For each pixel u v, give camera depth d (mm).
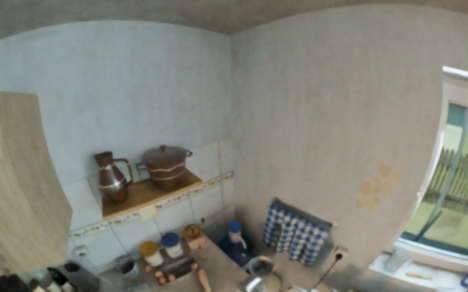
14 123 156
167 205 797
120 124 570
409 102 305
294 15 538
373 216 449
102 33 417
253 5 489
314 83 575
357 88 447
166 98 695
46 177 298
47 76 304
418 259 282
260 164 908
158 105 675
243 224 1178
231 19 623
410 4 175
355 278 486
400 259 376
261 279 509
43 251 160
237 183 1115
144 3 385
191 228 818
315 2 403
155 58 610
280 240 756
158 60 623
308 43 541
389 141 388
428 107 249
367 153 462
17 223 115
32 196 189
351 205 530
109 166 462
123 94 554
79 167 462
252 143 922
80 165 464
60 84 354
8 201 105
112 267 555
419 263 273
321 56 519
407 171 337
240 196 1123
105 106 511
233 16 591
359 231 498
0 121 99
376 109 409
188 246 821
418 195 340
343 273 549
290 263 857
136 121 618
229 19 623
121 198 489
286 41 612
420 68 242
